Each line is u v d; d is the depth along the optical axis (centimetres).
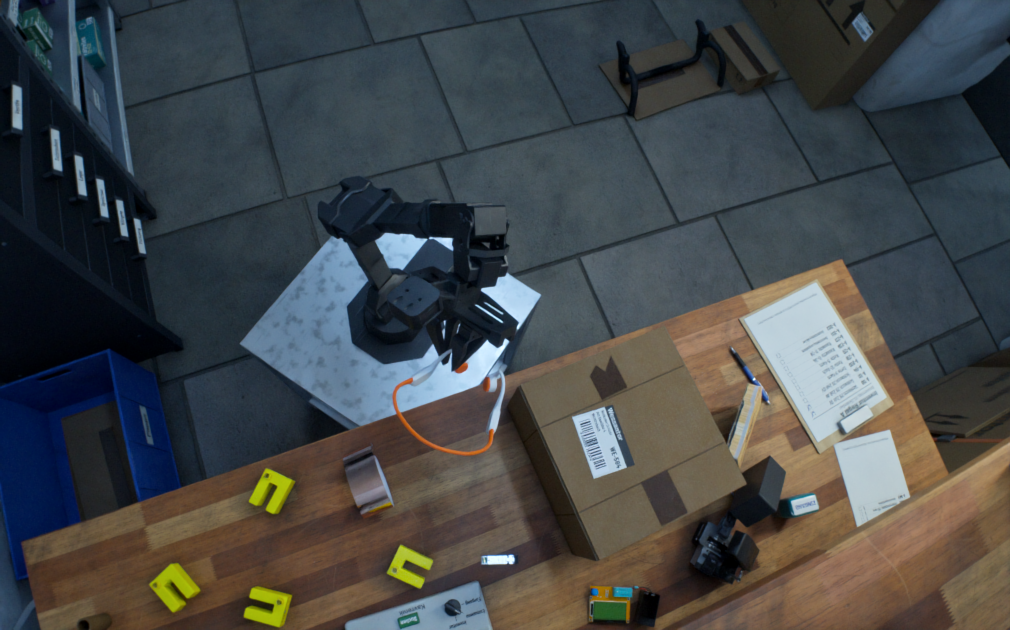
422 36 233.9
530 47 239.3
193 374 183.0
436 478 102.0
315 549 95.9
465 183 215.8
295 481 98.6
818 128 248.1
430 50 232.2
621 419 91.1
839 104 254.3
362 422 120.1
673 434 91.5
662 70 240.6
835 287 124.9
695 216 225.1
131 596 89.4
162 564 91.6
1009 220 250.8
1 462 141.0
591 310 207.4
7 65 110.7
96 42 191.5
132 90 209.6
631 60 243.3
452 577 97.5
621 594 98.8
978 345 226.7
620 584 100.8
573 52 241.4
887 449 115.1
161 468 162.2
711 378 114.5
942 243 239.9
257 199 203.1
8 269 112.6
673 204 225.3
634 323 208.2
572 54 241.0
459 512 100.8
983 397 184.3
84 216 136.8
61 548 89.7
